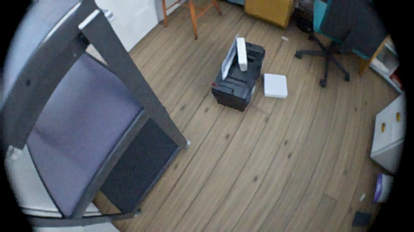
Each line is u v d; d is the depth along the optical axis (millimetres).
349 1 535
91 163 510
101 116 571
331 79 1243
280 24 1430
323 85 1199
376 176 875
